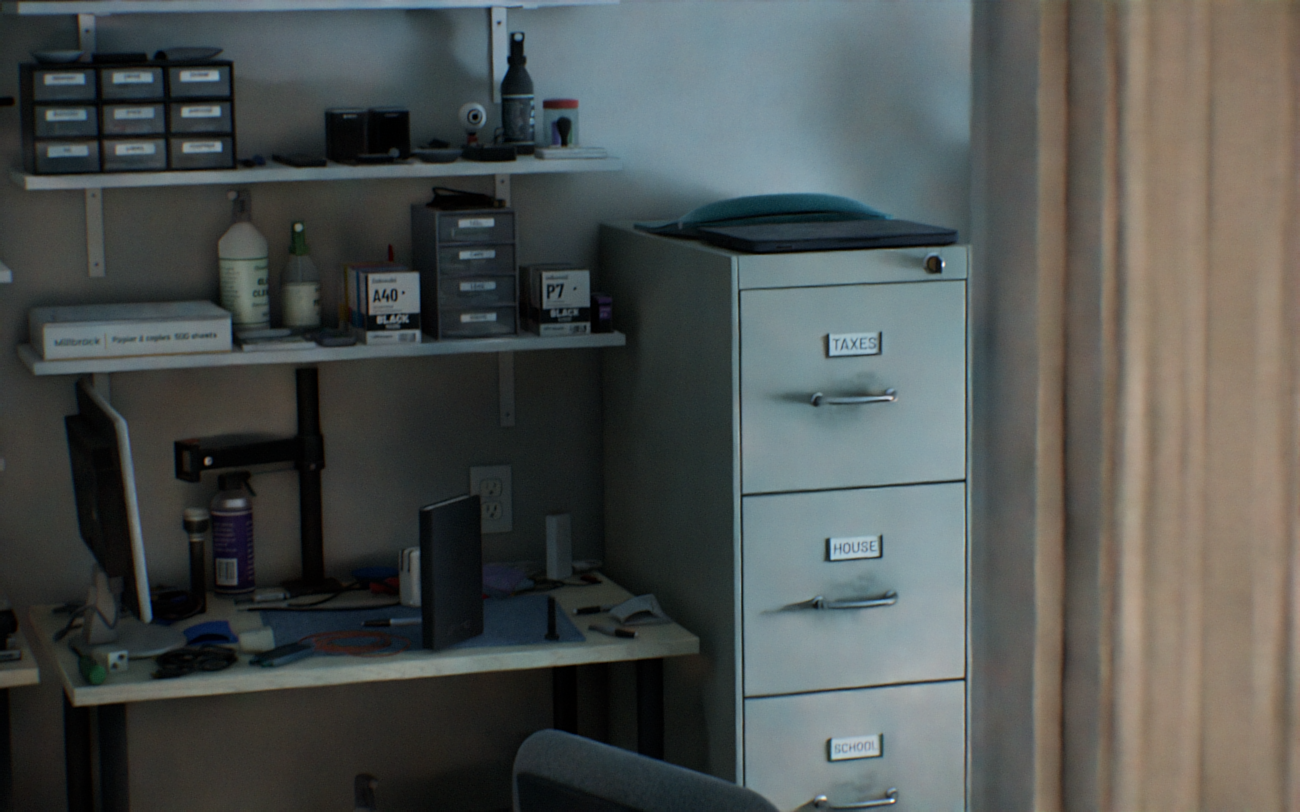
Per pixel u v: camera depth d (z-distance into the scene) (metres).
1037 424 1.068
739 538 4.350
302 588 4.789
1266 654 1.059
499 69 4.851
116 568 4.235
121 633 4.431
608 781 2.782
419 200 4.846
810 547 4.385
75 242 4.691
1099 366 1.041
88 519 4.400
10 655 4.332
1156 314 1.034
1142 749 1.054
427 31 4.812
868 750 4.456
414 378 4.884
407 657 4.326
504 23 4.843
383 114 4.675
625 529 4.875
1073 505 1.068
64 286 4.695
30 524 4.730
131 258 4.720
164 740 4.841
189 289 4.754
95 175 4.431
